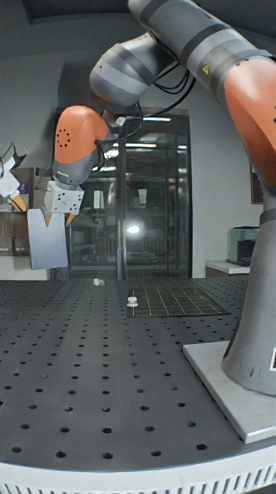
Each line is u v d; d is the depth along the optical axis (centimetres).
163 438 29.0
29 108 189.1
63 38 169.7
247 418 29.3
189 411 34.8
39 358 51.4
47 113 191.1
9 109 187.2
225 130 205.9
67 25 153.1
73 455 25.1
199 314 83.9
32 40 164.6
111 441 28.3
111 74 54.8
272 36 169.4
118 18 150.9
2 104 186.2
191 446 27.1
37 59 186.1
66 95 191.6
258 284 40.0
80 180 74.7
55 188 75.1
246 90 34.0
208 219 208.3
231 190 209.0
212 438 28.3
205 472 22.6
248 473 22.2
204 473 22.5
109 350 57.7
